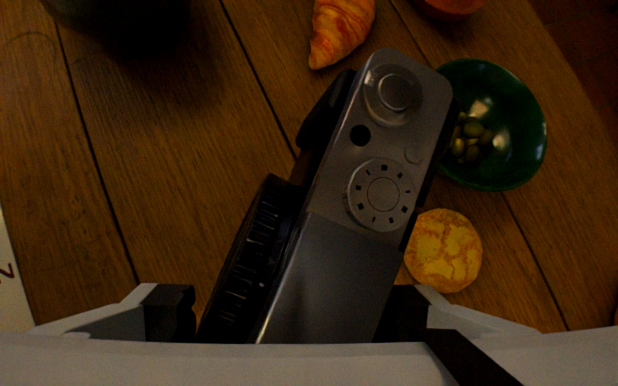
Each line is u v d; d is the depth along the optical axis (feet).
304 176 0.347
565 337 0.170
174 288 0.307
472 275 1.055
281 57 1.202
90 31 0.924
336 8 1.127
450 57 1.247
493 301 1.077
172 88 1.152
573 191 1.173
